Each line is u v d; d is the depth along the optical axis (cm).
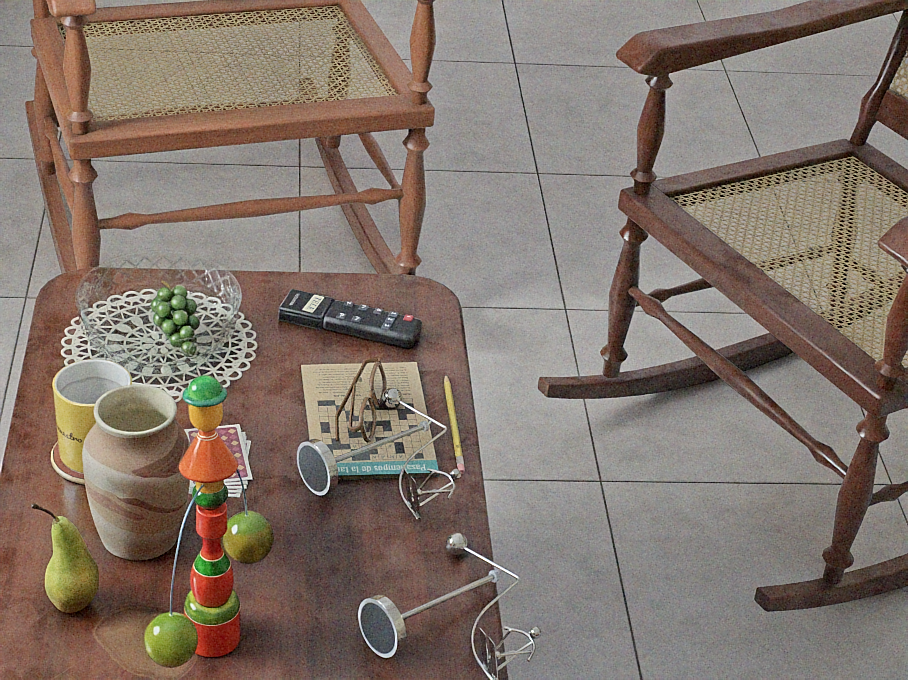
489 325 301.6
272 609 180.8
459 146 349.1
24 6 383.5
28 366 209.7
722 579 255.7
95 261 274.6
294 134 271.7
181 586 182.4
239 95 277.7
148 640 162.3
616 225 330.1
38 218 317.8
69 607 176.5
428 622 180.9
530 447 276.4
